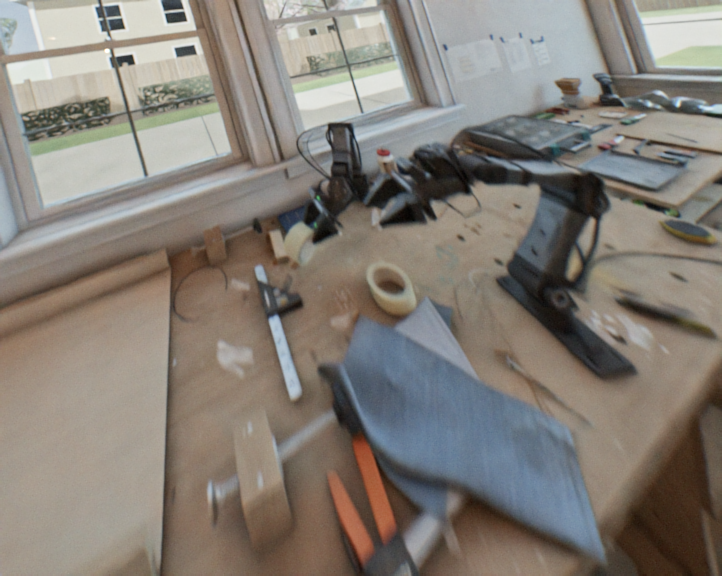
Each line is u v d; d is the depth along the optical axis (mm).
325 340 569
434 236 791
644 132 1134
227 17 1052
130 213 851
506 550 320
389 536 331
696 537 467
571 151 1056
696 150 983
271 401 486
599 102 1536
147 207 869
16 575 348
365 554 323
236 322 637
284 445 431
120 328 655
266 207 1025
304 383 504
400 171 1138
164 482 413
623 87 1826
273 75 1084
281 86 1092
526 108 1549
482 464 370
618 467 362
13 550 368
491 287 621
